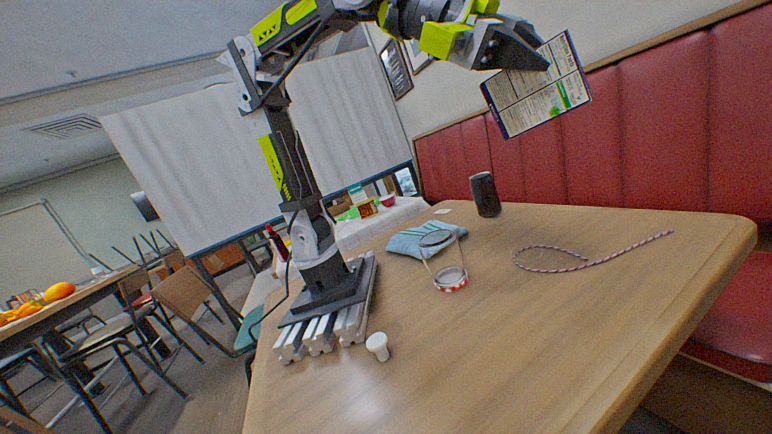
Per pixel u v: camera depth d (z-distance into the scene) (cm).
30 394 273.0
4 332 121.5
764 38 52.6
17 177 364.1
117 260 441.0
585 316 30.0
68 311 161.2
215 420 136.5
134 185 441.8
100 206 426.0
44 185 396.7
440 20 26.6
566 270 38.2
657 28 74.2
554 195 107.0
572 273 37.4
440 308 41.4
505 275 43.0
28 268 394.4
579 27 90.2
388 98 209.3
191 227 167.5
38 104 225.9
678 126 68.3
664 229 38.5
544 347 28.4
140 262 454.1
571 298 33.2
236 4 221.2
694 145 67.1
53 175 397.9
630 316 27.8
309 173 48.0
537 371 26.2
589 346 26.5
